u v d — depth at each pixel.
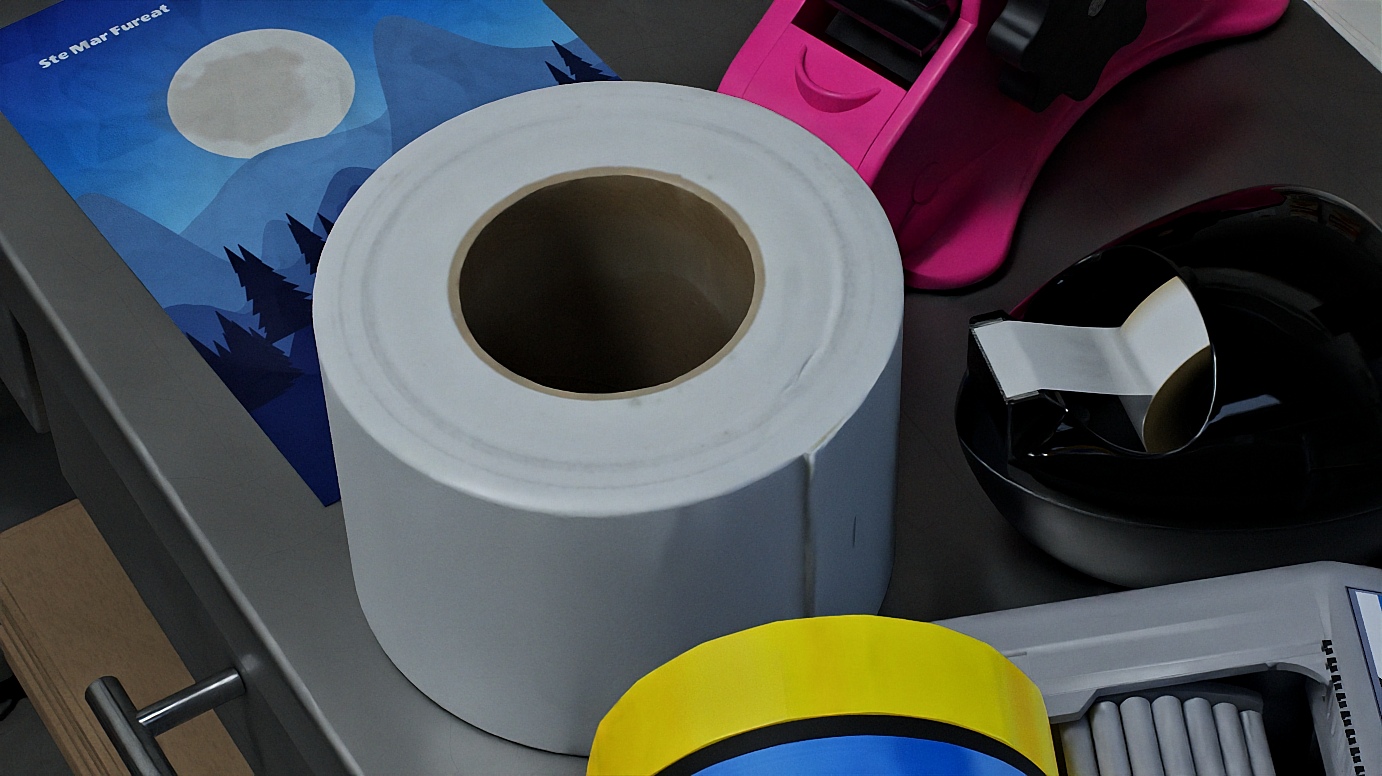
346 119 1.064
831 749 0.687
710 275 0.908
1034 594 0.931
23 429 1.858
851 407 0.839
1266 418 0.869
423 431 0.836
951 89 0.974
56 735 1.695
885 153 0.964
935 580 0.935
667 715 0.710
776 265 0.870
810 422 0.836
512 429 0.836
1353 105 1.057
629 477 0.825
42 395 1.148
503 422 0.837
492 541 0.836
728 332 0.917
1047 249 1.019
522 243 0.902
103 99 1.073
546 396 0.842
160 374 0.994
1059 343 0.891
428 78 1.075
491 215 0.885
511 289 0.910
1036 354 0.884
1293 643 0.750
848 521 0.868
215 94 1.073
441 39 1.087
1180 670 0.750
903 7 0.972
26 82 1.079
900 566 0.939
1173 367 0.885
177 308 1.011
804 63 0.982
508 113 0.911
